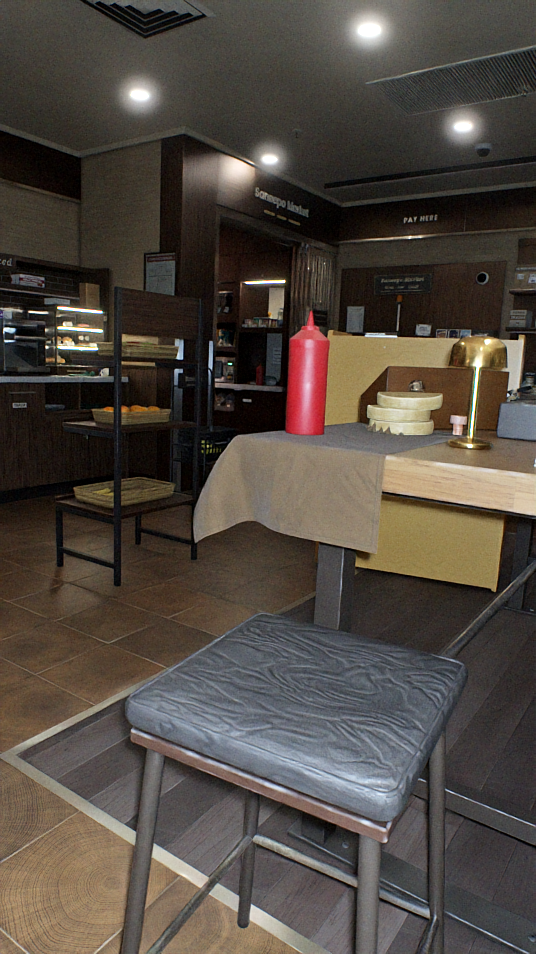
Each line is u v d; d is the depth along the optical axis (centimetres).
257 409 688.1
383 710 75.6
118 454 286.8
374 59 347.3
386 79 368.8
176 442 506.0
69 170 522.3
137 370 520.6
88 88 400.5
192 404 514.2
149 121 454.1
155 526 407.6
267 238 603.1
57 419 473.0
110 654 229.1
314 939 117.3
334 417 329.7
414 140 469.6
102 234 526.0
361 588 309.2
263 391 680.8
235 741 69.3
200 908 123.2
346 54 343.1
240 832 144.3
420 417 133.7
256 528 413.3
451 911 123.2
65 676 211.8
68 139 498.1
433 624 268.7
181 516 436.5
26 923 117.8
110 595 286.1
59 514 316.6
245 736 69.7
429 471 97.7
